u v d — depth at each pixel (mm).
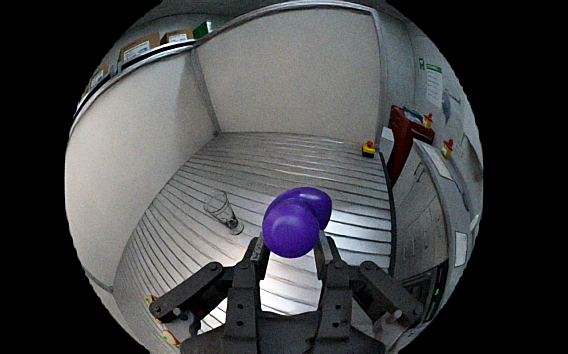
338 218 439
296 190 135
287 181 604
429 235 373
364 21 160
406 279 435
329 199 127
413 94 922
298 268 350
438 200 359
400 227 828
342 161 638
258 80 703
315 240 76
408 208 766
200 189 664
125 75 199
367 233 370
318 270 77
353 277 53
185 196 647
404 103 1153
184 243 448
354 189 509
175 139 785
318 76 561
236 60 620
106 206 304
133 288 223
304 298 277
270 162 719
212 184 674
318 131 819
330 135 800
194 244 444
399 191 1009
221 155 863
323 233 96
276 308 273
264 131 993
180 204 610
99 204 246
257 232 458
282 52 515
